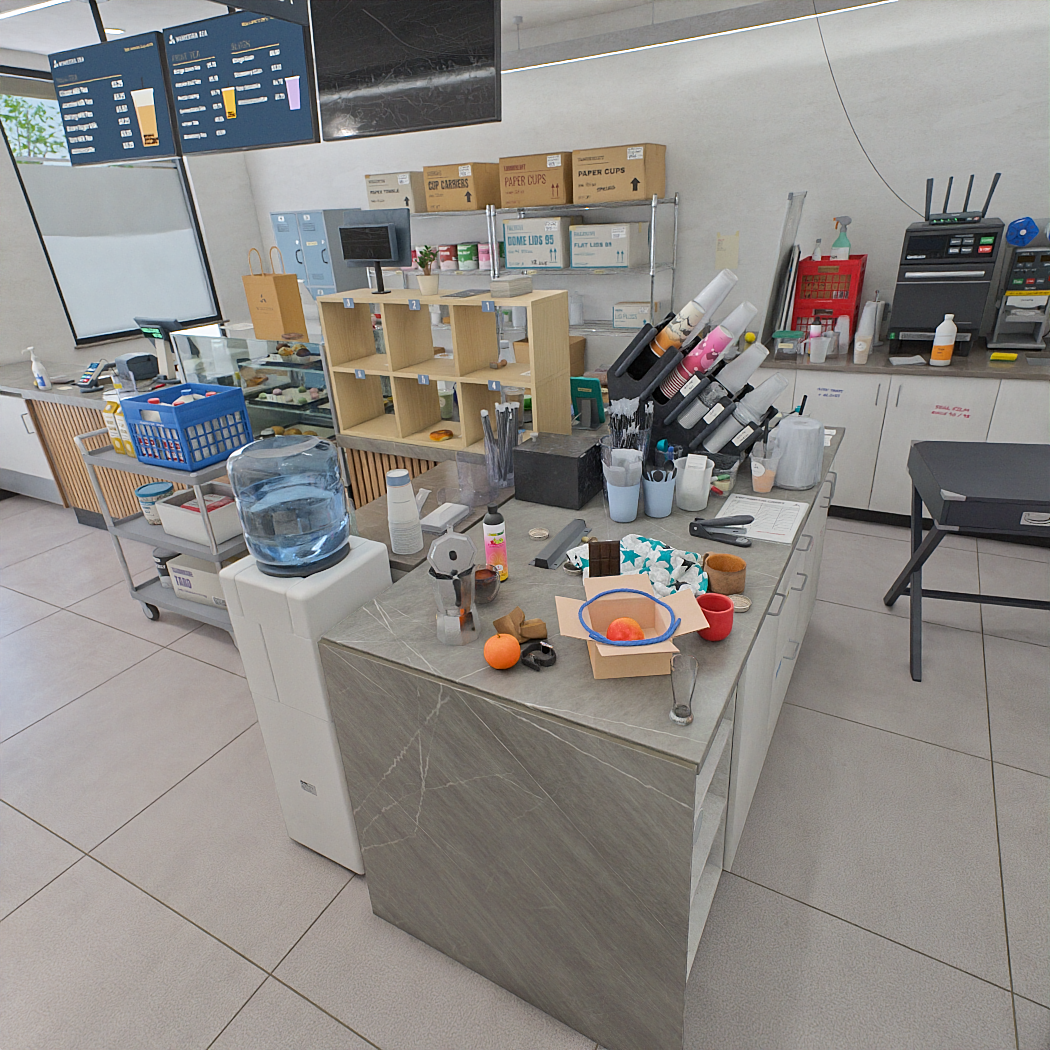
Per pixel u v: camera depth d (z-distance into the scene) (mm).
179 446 2792
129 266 5648
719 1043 1597
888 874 1955
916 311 3623
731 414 2313
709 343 2172
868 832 2080
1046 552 3552
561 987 1594
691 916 1742
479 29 2727
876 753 2361
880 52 3841
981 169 3820
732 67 4193
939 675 2716
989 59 3648
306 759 1901
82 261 5346
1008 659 2788
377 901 1882
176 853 2147
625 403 2283
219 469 2800
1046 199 3743
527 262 4865
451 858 1619
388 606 1663
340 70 3086
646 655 1349
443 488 2381
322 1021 1684
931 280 3542
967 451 2746
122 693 2890
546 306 2406
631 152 4236
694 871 1573
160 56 3589
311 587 1650
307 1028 1673
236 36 3315
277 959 1826
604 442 2713
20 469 4651
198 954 1855
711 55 4223
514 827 1452
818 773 2292
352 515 2207
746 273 4583
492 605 1641
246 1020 1699
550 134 4868
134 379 4231
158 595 3324
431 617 1607
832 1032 1609
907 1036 1599
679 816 1203
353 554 1797
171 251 5928
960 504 2378
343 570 1727
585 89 4643
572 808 1337
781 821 2126
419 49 2873
